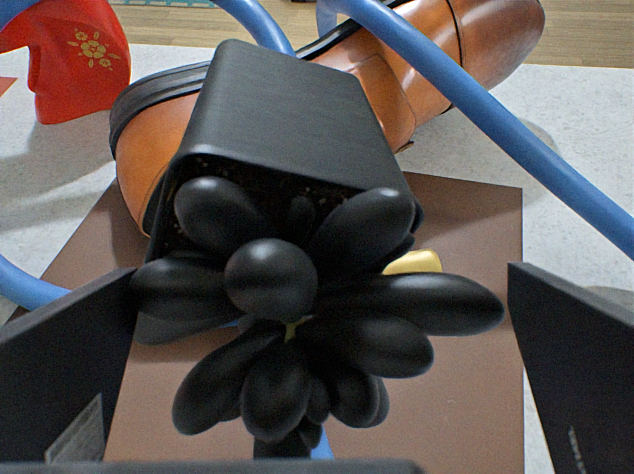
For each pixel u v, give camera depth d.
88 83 0.413
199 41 2.064
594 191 0.287
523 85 0.438
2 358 0.072
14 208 0.356
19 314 0.298
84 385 0.096
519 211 0.341
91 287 0.105
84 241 0.333
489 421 0.251
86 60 0.400
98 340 0.103
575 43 1.980
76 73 0.405
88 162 0.386
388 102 0.316
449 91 0.288
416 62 0.293
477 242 0.325
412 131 0.338
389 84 0.317
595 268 0.311
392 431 0.249
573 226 0.333
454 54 0.336
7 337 0.074
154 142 0.298
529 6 0.352
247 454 0.243
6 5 0.338
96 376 0.102
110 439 0.250
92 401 0.099
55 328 0.086
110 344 0.108
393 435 0.247
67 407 0.090
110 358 0.108
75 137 0.406
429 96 0.335
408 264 0.286
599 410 0.084
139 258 0.323
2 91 0.450
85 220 0.346
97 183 0.371
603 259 0.315
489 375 0.266
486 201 0.348
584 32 2.031
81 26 0.375
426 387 0.263
